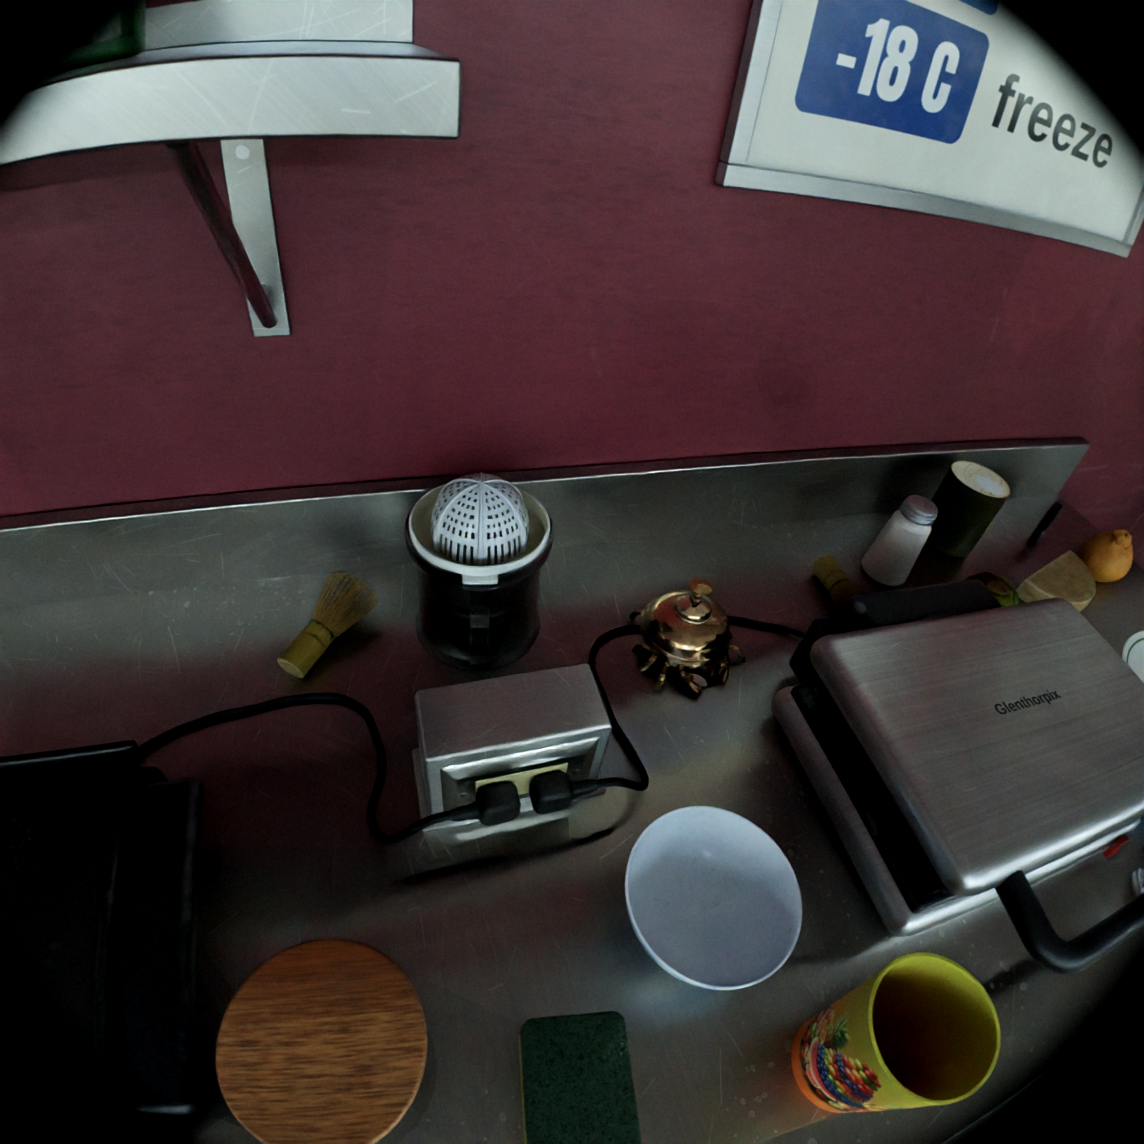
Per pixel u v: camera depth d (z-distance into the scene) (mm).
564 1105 316
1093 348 766
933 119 491
